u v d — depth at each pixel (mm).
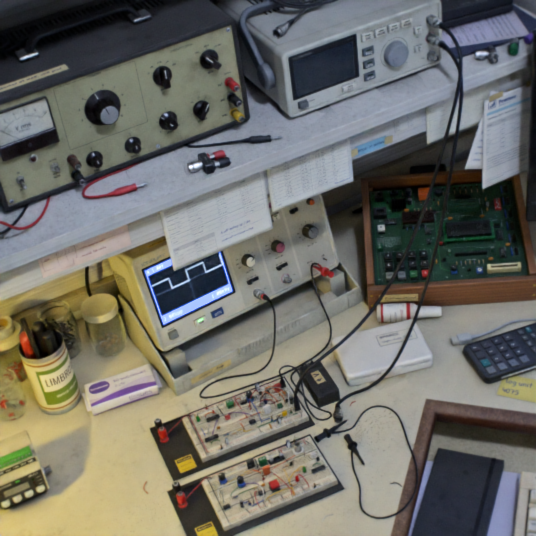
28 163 1244
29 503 1444
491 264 1640
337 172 1400
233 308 1609
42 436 1542
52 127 1228
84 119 1249
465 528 1416
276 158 1311
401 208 1743
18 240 1224
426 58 1404
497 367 1517
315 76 1336
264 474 1412
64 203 1273
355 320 1656
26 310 1715
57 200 1281
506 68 1416
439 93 1383
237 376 1587
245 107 1348
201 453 1459
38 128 1224
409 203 1742
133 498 1428
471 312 1637
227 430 1487
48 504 1438
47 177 1266
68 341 1665
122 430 1531
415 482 1394
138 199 1260
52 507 1433
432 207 1737
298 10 1385
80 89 1226
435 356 1570
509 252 1663
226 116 1344
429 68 1424
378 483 1396
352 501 1378
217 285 1587
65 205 1270
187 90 1296
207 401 1556
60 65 1232
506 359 1526
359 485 1394
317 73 1335
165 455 1476
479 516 1428
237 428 1488
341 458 1438
